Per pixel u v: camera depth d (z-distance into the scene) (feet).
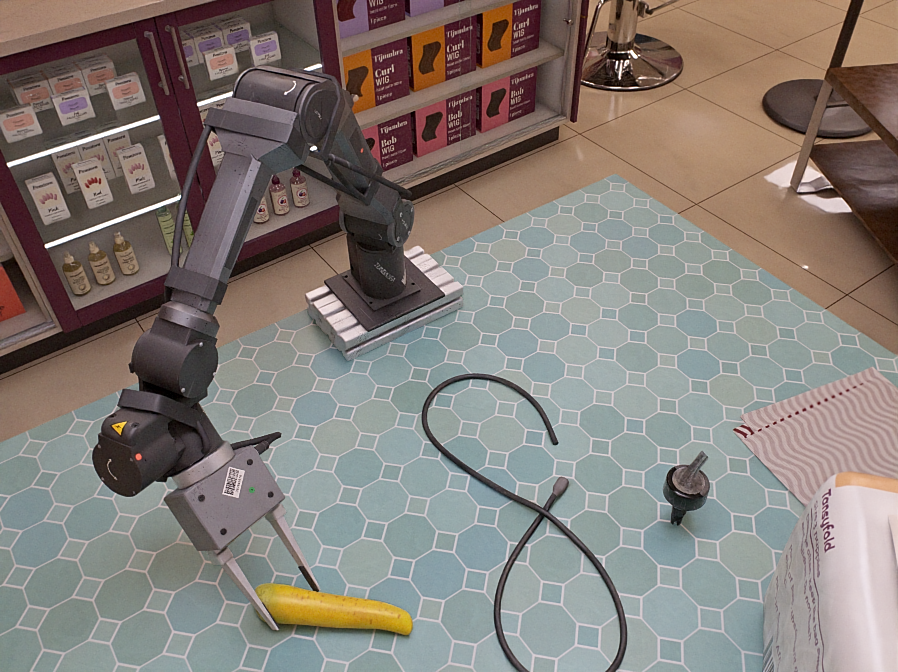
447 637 2.722
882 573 1.990
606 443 3.298
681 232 4.300
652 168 9.833
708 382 3.527
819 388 3.481
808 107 10.531
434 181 9.462
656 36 12.465
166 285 2.462
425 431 3.337
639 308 3.878
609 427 3.357
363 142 3.039
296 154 2.546
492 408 3.444
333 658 2.678
